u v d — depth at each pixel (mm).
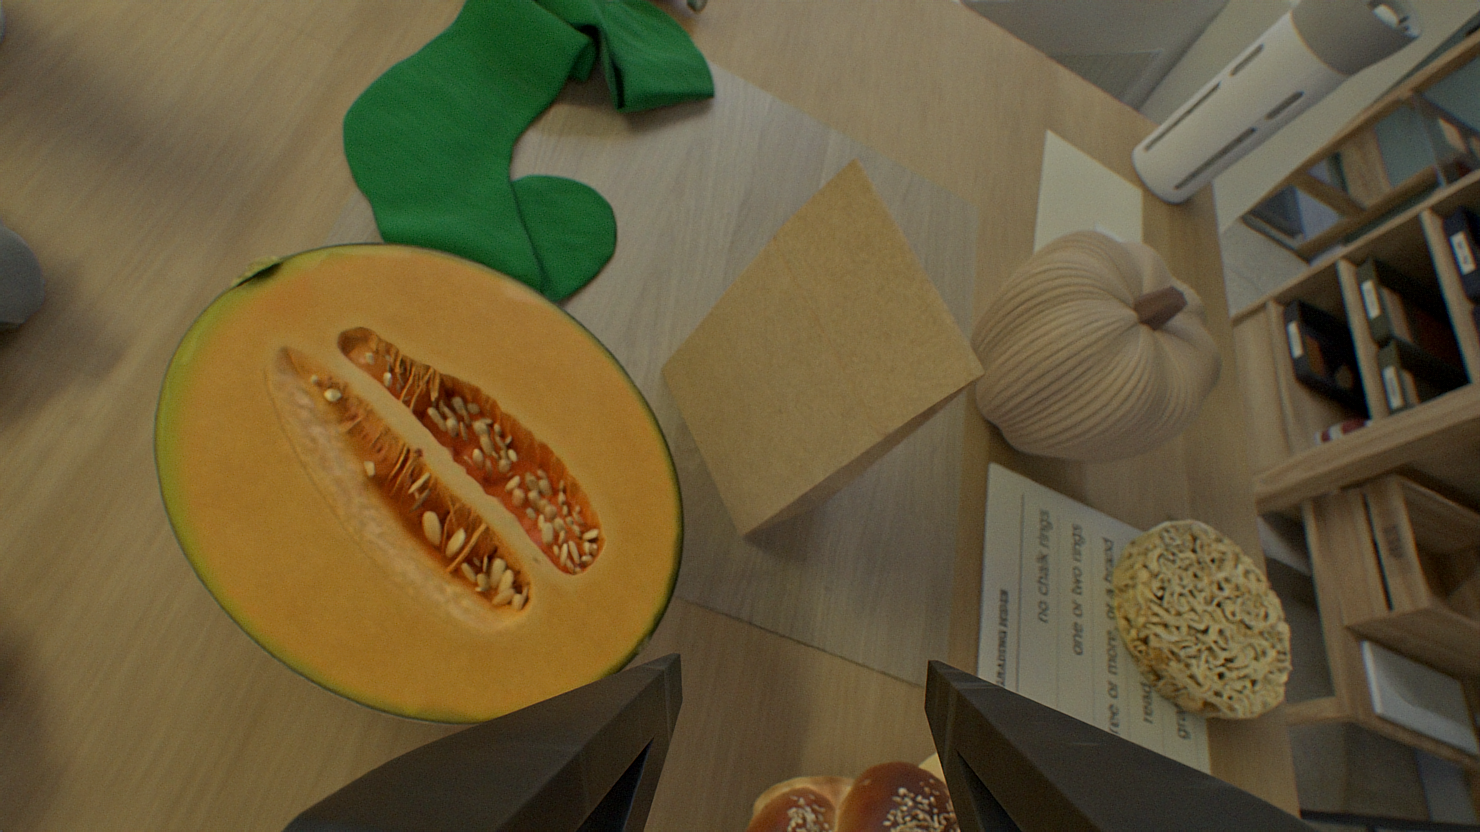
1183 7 832
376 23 407
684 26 499
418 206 371
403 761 89
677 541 278
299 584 225
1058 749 94
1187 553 440
